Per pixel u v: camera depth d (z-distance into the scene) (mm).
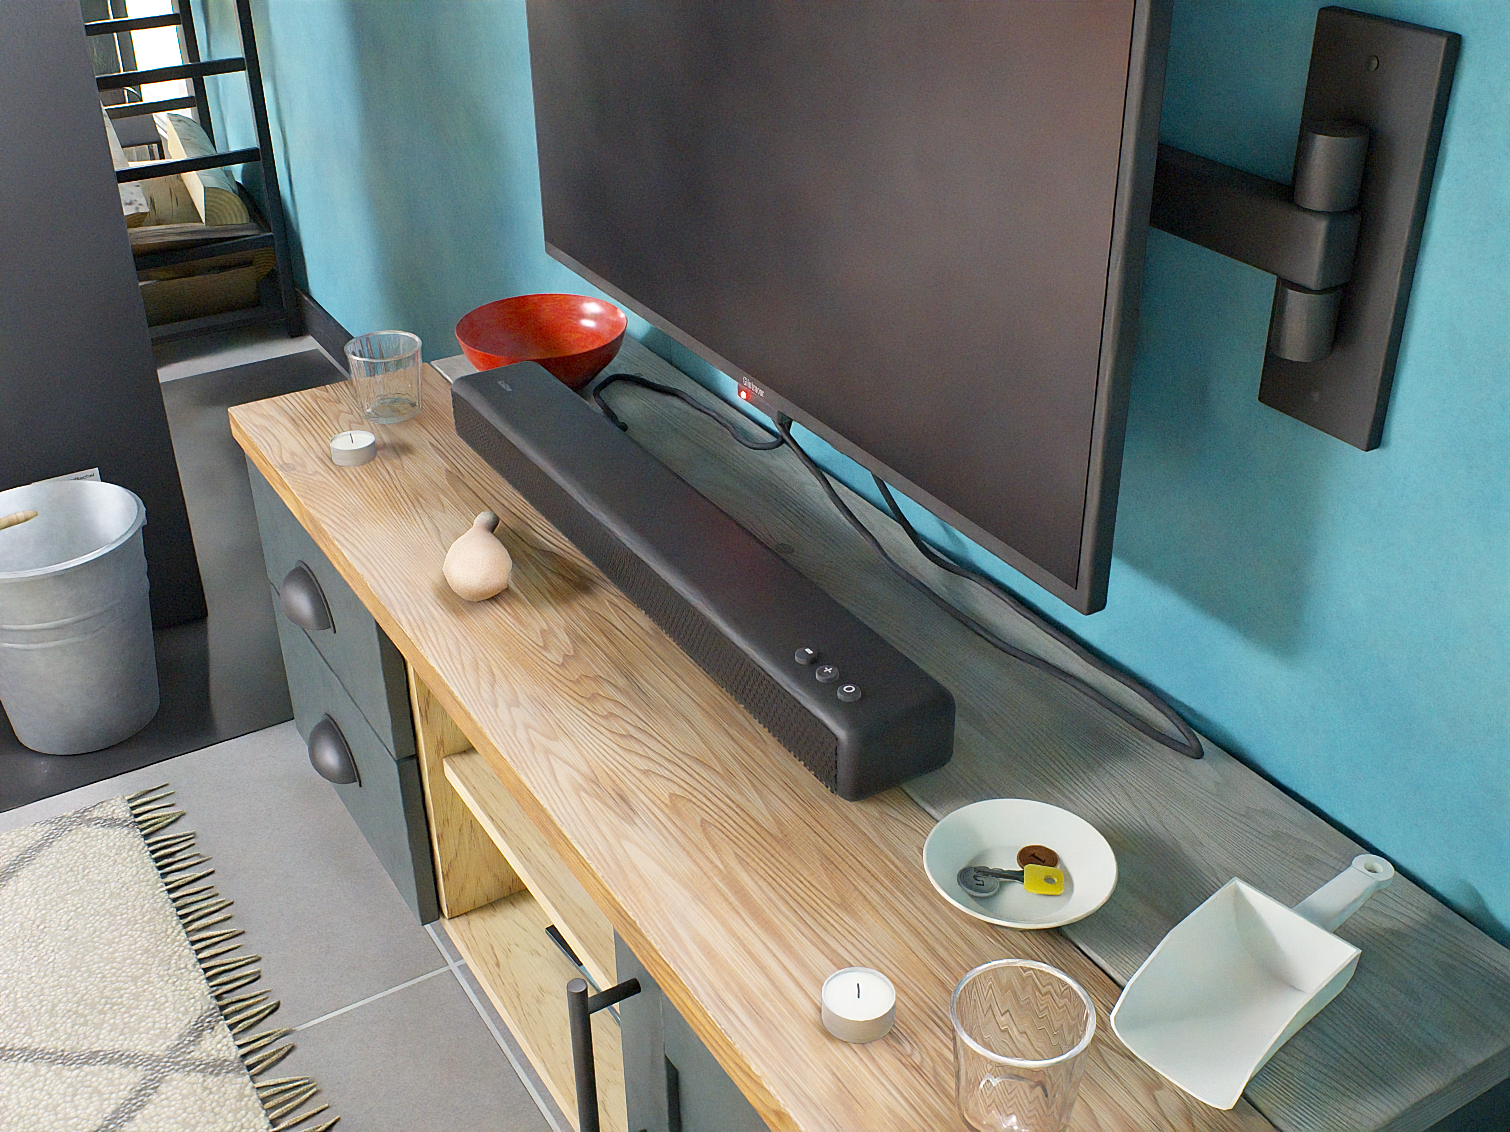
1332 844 971
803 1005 864
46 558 1804
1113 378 871
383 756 1377
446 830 1388
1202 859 961
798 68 1042
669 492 1231
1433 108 798
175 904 1548
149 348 1813
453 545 1218
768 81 1077
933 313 988
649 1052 980
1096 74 814
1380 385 871
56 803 1687
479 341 1570
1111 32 797
